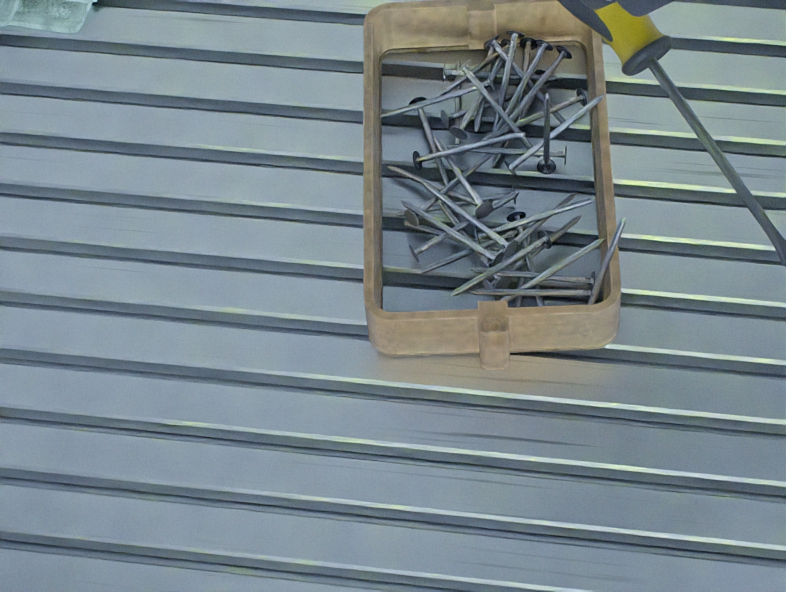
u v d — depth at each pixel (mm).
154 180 1074
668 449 974
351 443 989
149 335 1025
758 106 1076
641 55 908
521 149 1057
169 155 1095
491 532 970
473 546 954
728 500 958
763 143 1065
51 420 1014
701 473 966
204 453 988
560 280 1013
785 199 1048
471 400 1003
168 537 966
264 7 1134
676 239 1036
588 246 1004
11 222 1066
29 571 961
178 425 999
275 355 1014
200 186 1071
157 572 957
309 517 967
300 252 1045
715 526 951
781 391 986
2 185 1083
